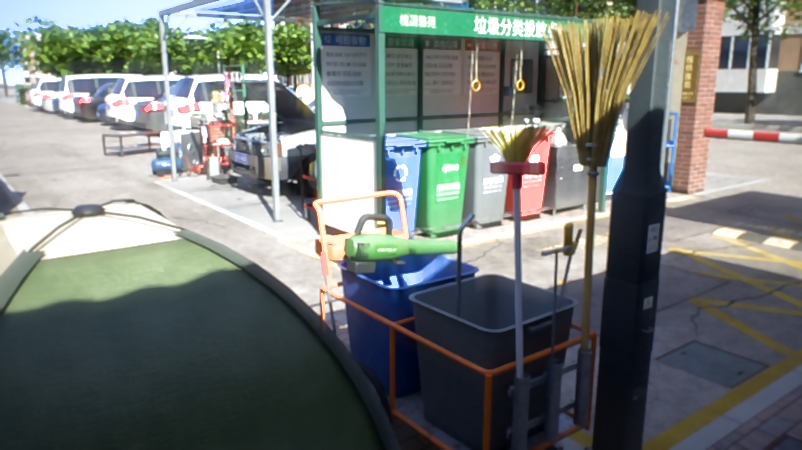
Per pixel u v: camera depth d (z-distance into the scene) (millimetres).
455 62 7175
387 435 1947
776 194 8700
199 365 1788
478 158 6472
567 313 2346
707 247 5970
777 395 3168
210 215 7429
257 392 1832
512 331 2158
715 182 9718
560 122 7891
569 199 7423
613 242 2442
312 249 5932
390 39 6585
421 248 2907
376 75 5307
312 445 1861
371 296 2673
